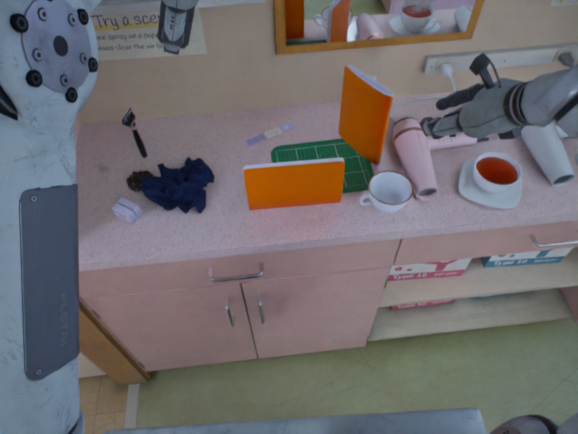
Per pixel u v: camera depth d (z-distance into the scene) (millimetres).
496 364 1663
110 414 1585
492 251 1146
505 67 1220
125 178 1101
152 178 1090
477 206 1032
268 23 1043
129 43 1045
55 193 301
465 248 1118
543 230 1088
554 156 1039
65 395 335
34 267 294
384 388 1620
